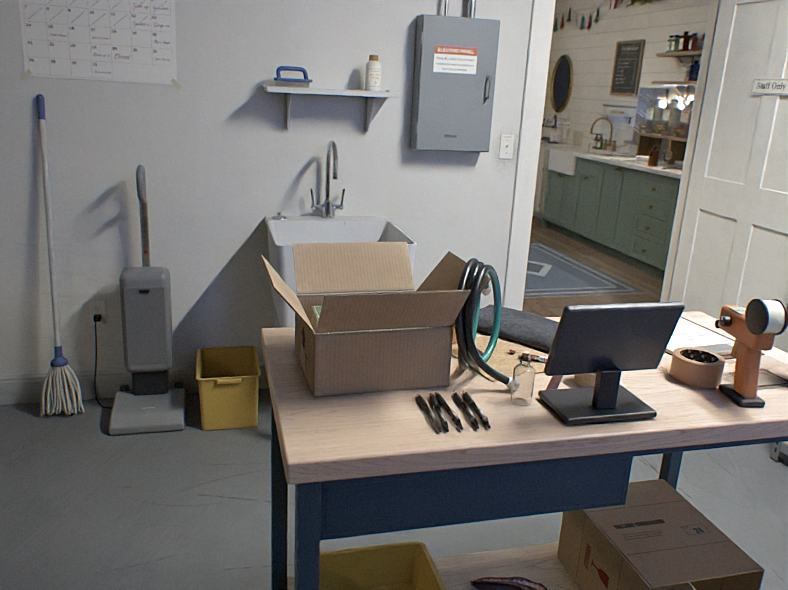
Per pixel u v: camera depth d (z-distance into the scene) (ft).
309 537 3.638
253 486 8.310
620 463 4.215
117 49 9.074
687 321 5.808
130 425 9.324
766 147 10.072
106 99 9.222
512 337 5.128
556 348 3.842
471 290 4.173
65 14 8.811
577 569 5.864
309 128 9.995
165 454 8.912
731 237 10.857
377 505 3.862
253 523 7.618
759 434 4.120
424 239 10.943
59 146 9.246
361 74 9.956
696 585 5.852
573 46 26.670
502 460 3.704
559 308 15.818
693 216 11.721
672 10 20.893
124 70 9.167
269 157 9.974
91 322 10.006
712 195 11.241
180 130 9.566
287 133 9.938
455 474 3.933
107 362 10.254
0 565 6.782
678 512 5.766
